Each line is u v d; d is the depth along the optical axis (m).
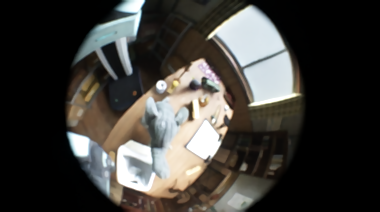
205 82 0.484
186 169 0.358
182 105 0.427
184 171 0.347
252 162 0.562
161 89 0.310
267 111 0.468
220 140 0.556
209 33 0.395
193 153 0.404
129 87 0.633
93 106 0.401
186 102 0.444
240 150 0.998
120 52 0.269
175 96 0.414
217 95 0.623
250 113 0.700
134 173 0.166
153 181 0.227
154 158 0.115
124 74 0.556
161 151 0.141
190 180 0.346
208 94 0.558
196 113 0.426
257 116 0.642
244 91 0.676
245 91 0.648
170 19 0.407
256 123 0.764
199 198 0.373
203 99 0.495
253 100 0.691
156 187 0.213
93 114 0.387
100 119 0.479
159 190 0.209
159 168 0.092
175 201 0.413
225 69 0.675
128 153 0.139
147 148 0.269
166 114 0.194
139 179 0.146
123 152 0.129
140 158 0.155
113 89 0.513
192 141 0.415
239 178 0.489
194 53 0.763
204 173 1.149
